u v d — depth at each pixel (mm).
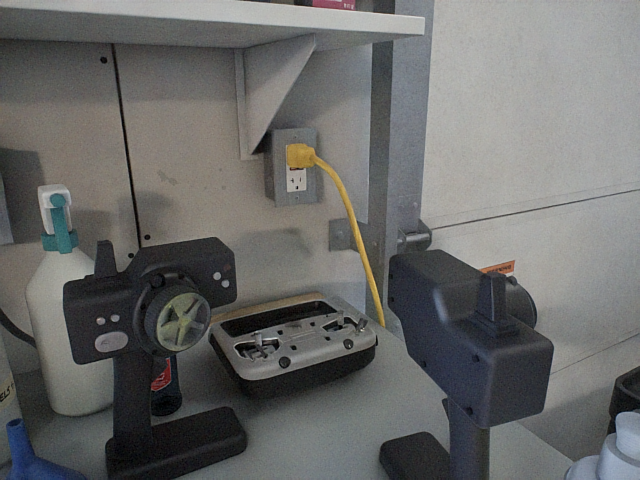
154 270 374
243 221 744
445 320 324
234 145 702
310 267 833
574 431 1428
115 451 427
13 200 580
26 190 584
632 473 272
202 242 428
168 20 397
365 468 449
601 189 1135
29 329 630
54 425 509
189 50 634
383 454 445
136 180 646
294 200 714
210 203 708
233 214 732
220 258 402
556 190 1047
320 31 477
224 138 692
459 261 377
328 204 815
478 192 922
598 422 1497
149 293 357
